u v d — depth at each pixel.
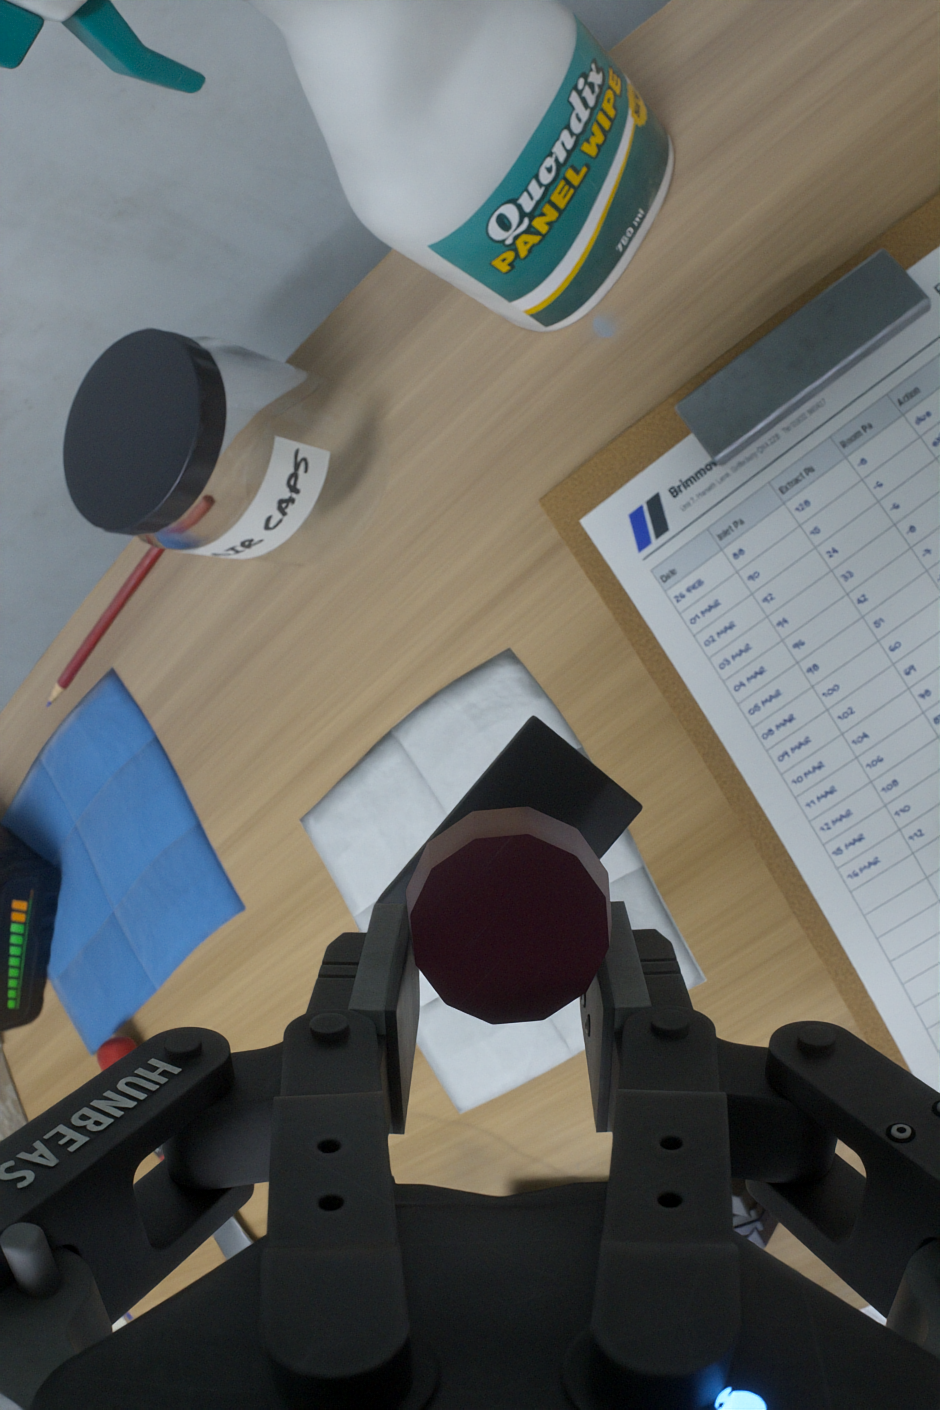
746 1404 0.066
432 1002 0.418
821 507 0.329
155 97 0.351
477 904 0.139
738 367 0.332
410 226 0.284
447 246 0.295
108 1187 0.100
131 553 0.501
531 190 0.291
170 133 0.373
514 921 0.139
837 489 0.326
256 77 0.369
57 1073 0.554
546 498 0.381
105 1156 0.100
